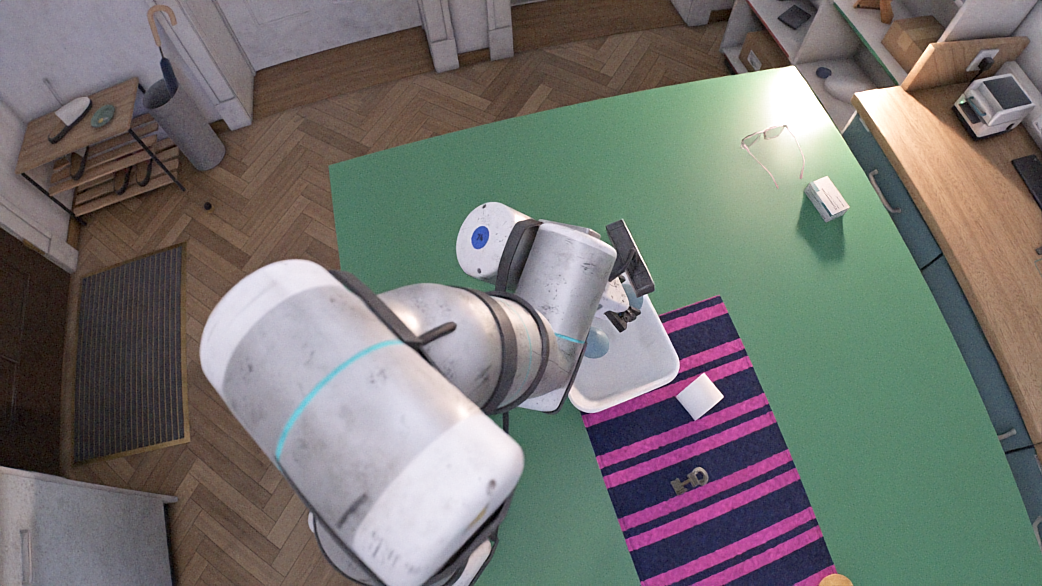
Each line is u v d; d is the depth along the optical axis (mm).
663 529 940
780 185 1232
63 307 2089
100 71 1935
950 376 1031
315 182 2329
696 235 1182
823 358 1061
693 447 998
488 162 1273
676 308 1116
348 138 2421
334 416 245
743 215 1201
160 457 1855
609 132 1301
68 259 2152
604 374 1053
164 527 1631
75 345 2044
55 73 1846
